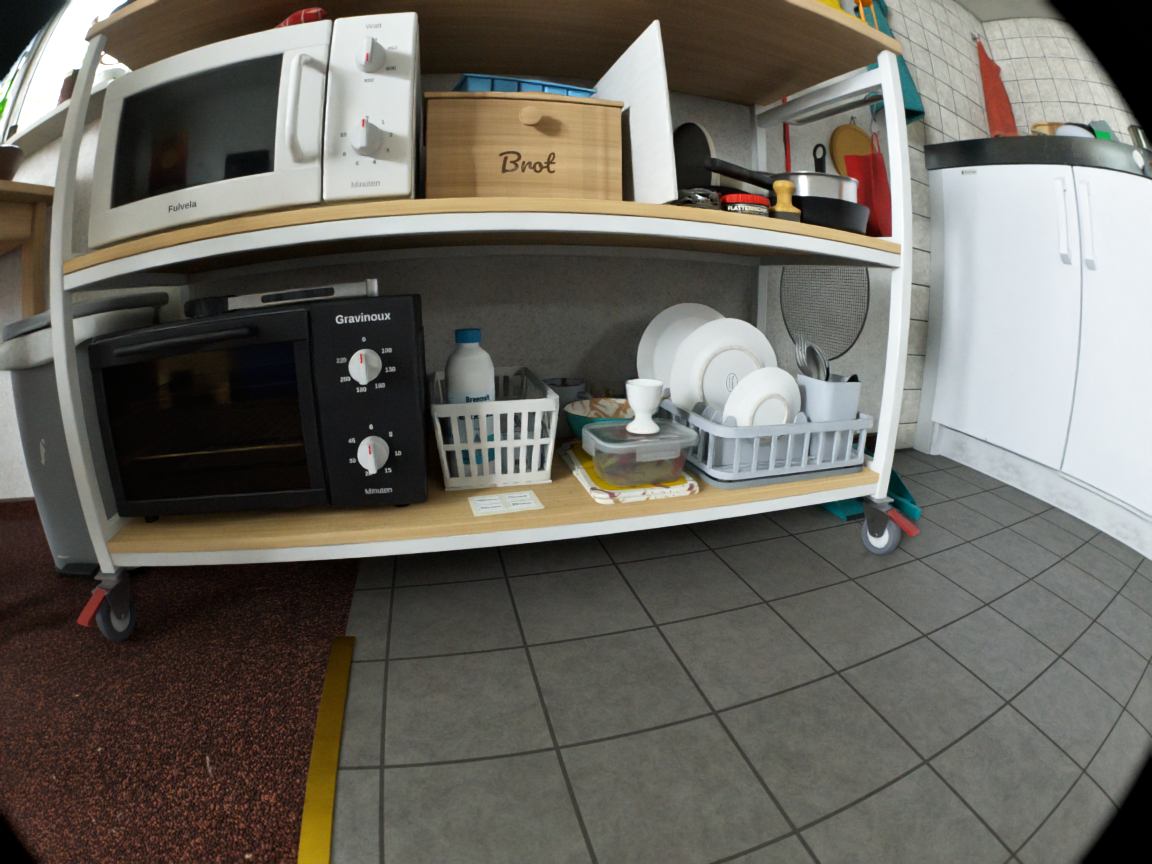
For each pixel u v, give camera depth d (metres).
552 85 0.622
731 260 1.002
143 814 0.283
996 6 0.776
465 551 0.827
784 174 0.641
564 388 0.898
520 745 0.448
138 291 0.786
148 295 0.688
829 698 0.477
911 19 0.935
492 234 0.730
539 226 0.528
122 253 0.418
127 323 0.611
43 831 0.180
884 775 0.361
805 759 0.402
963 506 0.923
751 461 0.735
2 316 0.674
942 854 0.253
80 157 0.643
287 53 0.433
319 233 0.477
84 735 0.342
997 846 0.229
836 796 0.353
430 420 1.008
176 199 0.454
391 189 0.518
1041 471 0.917
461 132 0.569
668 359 0.894
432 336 0.962
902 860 0.265
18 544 0.699
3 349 0.479
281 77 0.443
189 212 0.464
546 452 0.756
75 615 0.540
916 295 1.191
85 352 0.558
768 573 0.740
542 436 0.786
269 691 0.488
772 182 0.626
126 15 0.292
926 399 1.265
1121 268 0.553
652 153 0.578
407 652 0.580
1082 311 0.703
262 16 0.460
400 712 0.483
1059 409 0.813
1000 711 0.388
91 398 0.580
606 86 0.669
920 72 0.995
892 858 0.271
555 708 0.498
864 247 0.621
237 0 0.394
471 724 0.473
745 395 0.702
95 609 0.465
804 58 0.649
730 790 0.382
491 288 0.960
